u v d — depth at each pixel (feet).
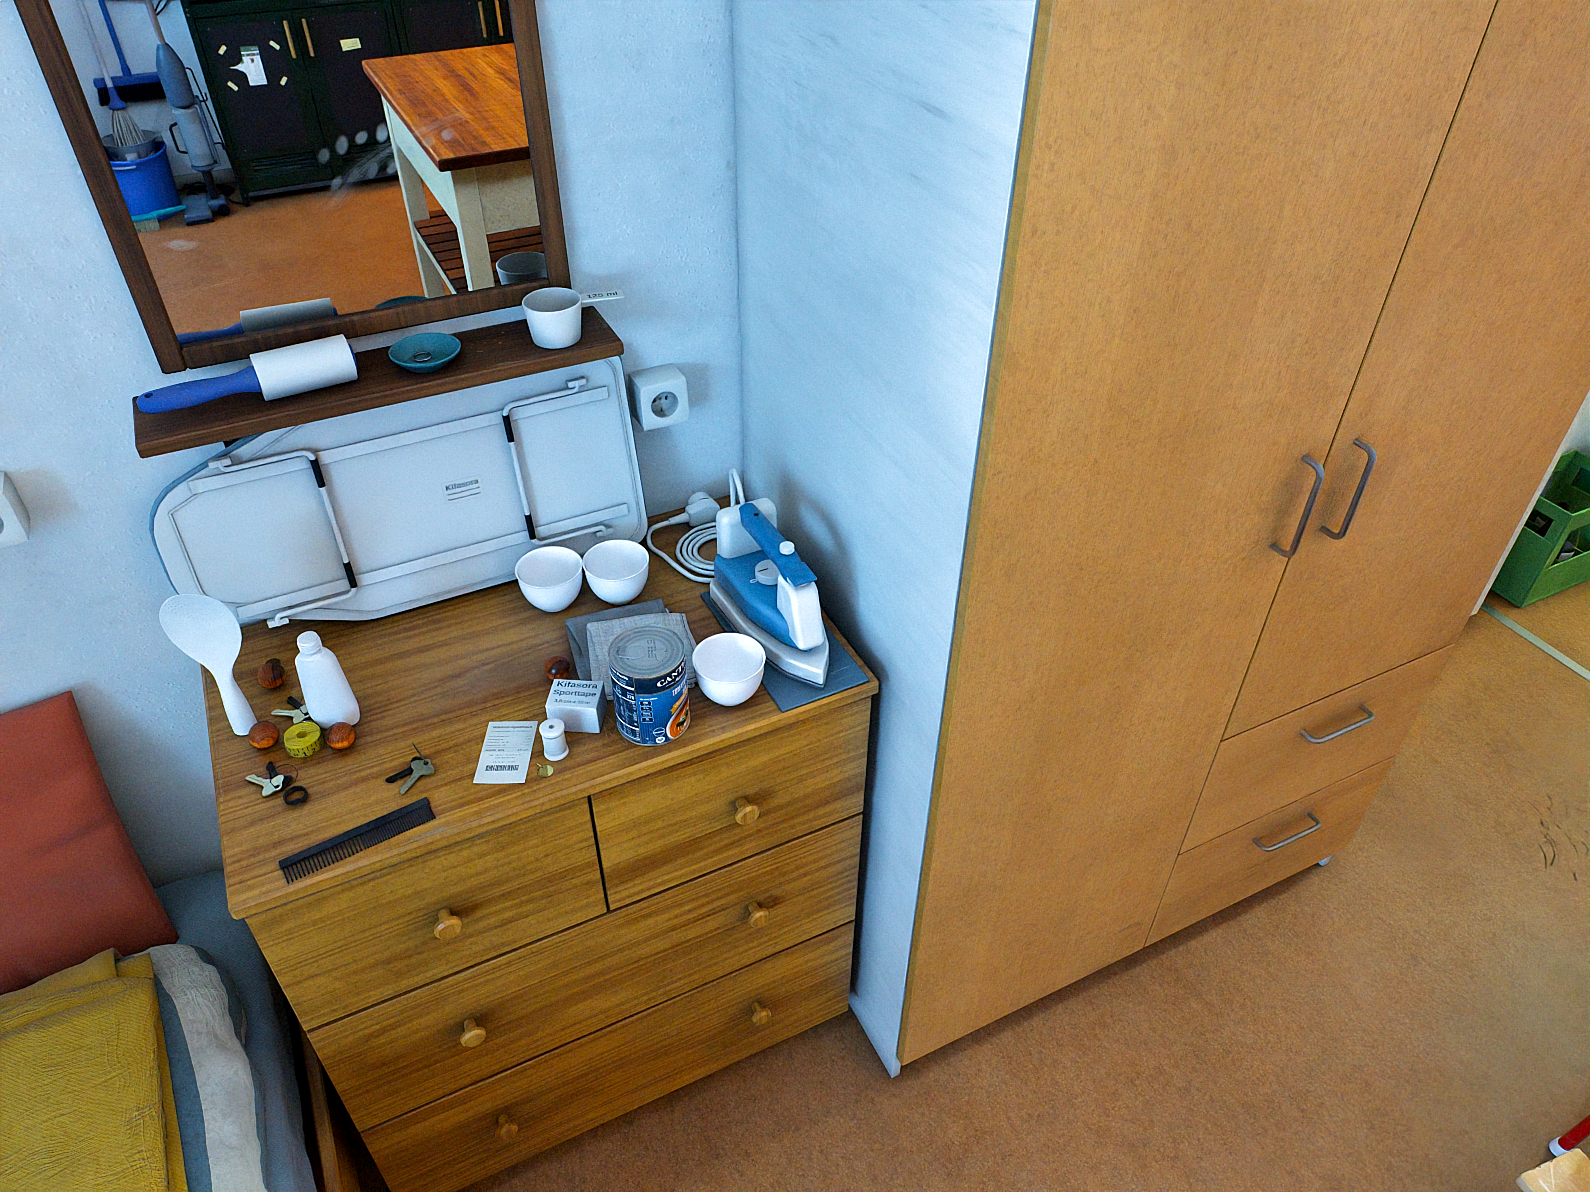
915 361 3.658
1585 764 7.842
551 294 4.397
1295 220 3.417
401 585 4.738
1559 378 4.709
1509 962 6.633
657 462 5.266
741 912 5.077
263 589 4.493
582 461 4.859
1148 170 3.041
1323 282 3.649
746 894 5.008
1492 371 4.438
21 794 4.465
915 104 3.241
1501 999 6.447
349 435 4.387
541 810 4.048
